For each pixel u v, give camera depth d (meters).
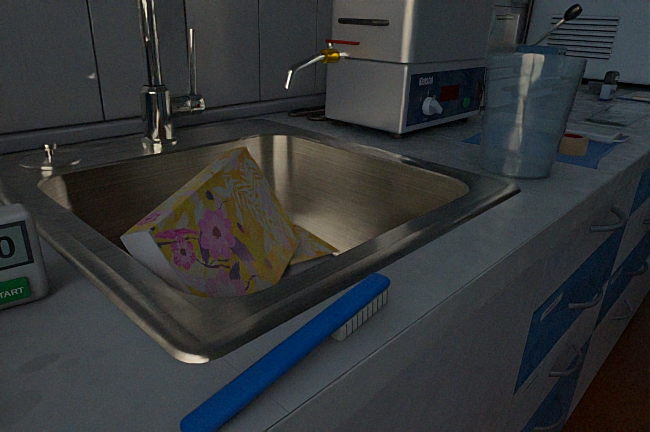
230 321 0.305
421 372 0.424
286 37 0.920
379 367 0.294
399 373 0.318
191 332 0.293
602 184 0.598
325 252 0.584
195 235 0.416
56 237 0.402
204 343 0.281
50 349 0.278
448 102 0.828
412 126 0.770
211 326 0.299
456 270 0.381
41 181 0.535
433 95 0.786
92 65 0.682
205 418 0.224
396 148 0.725
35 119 0.650
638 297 1.622
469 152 0.718
